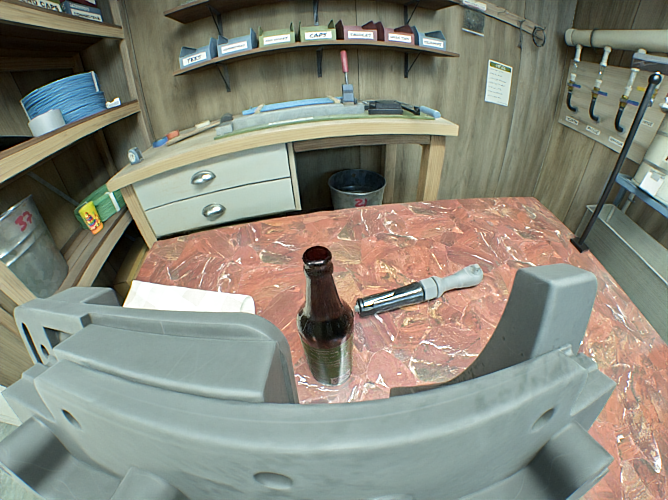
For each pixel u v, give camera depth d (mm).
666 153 345
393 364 335
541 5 659
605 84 698
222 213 869
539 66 988
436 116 605
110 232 721
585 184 1179
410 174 1565
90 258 590
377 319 396
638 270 463
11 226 280
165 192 751
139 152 697
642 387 178
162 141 865
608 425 166
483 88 1155
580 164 1177
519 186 1754
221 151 689
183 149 698
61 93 383
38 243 382
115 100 728
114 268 1083
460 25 859
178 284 468
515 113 1276
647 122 530
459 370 313
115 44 600
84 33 349
